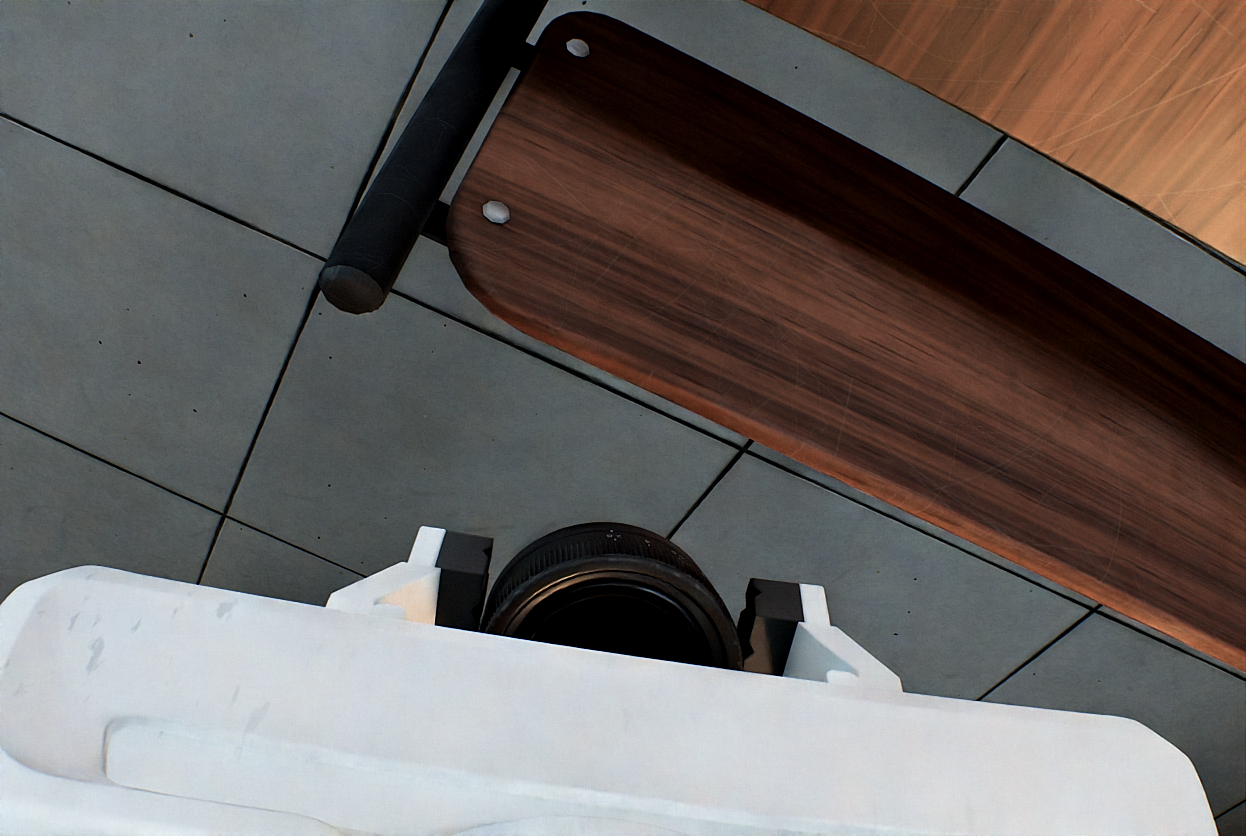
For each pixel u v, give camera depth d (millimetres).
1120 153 435
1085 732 220
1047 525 481
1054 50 414
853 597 1740
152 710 187
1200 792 209
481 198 448
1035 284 553
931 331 508
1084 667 1772
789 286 488
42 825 153
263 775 183
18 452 1814
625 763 196
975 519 467
